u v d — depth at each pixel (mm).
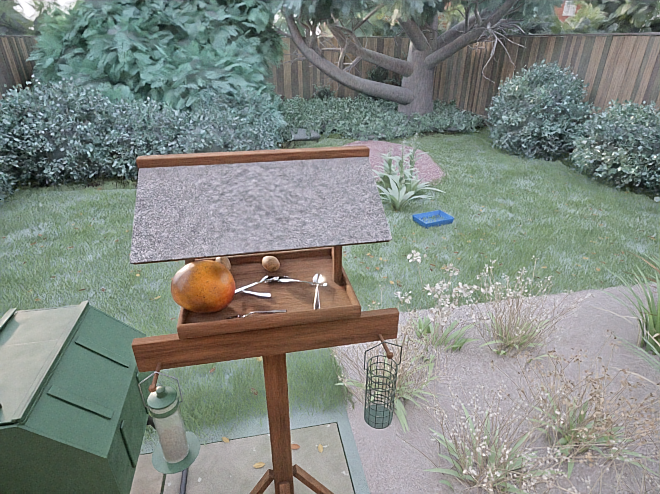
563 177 5478
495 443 1745
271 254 1173
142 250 743
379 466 1765
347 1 6187
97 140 5115
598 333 2529
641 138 4719
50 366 1081
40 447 972
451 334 2443
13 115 4838
